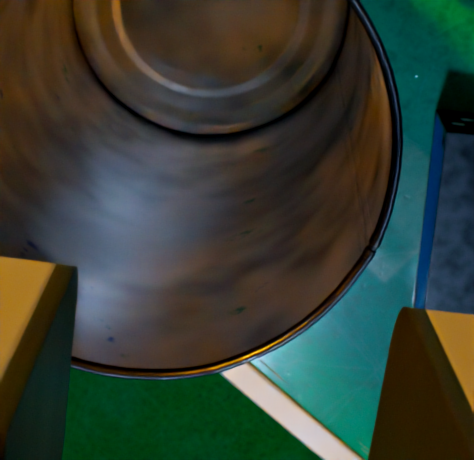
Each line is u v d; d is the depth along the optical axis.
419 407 0.089
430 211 0.425
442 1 0.418
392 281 0.453
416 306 0.442
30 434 0.079
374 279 0.453
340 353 0.463
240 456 1.386
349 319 0.459
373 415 0.472
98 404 1.372
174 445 1.385
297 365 0.466
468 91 0.428
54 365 0.091
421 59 0.425
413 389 0.092
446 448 0.078
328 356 0.464
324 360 0.465
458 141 0.401
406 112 0.432
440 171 0.407
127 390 1.364
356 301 0.456
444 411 0.081
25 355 0.078
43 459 0.090
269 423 1.370
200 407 1.367
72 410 1.376
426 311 0.099
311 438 0.476
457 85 0.427
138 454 1.391
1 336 0.081
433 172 0.425
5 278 0.093
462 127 0.407
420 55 0.425
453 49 0.423
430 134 0.434
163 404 1.368
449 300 0.419
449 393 0.082
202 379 1.355
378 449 0.104
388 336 0.460
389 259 0.450
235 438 1.378
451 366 0.087
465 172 0.404
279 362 0.466
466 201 0.407
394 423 0.098
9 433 0.068
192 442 1.383
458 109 0.430
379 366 0.464
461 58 0.424
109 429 1.382
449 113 0.426
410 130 0.434
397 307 0.456
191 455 1.388
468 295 0.418
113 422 1.379
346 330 0.460
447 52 0.424
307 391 0.469
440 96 0.429
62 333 0.094
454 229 0.411
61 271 0.097
